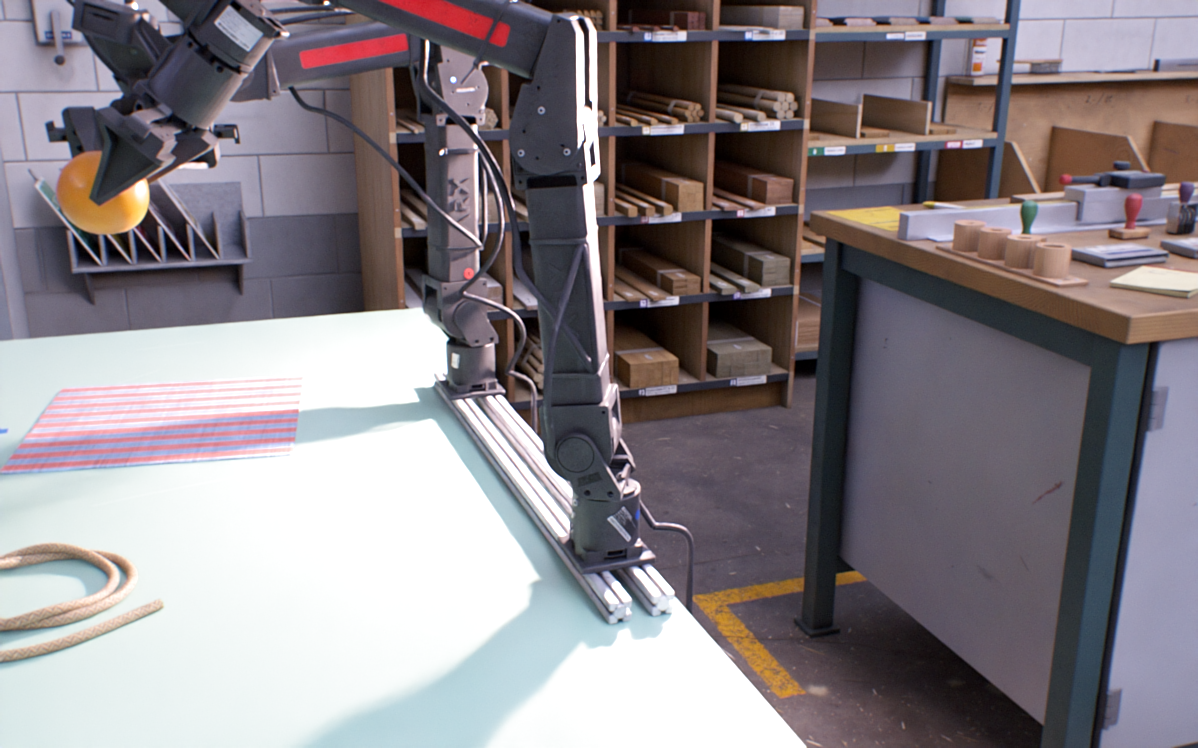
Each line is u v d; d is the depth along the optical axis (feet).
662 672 3.018
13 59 11.543
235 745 2.730
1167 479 5.637
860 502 7.932
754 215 12.066
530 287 3.158
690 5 11.772
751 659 8.042
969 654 6.960
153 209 11.823
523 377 4.979
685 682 2.976
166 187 11.812
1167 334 5.263
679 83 12.202
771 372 12.754
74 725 2.806
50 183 11.957
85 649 3.125
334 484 4.161
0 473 4.251
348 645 3.139
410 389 5.164
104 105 11.915
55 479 4.200
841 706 7.531
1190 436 5.605
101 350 5.695
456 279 4.687
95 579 3.493
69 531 3.800
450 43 3.041
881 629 8.442
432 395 5.088
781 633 8.372
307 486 4.144
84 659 3.079
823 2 14.182
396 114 12.194
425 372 5.398
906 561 7.482
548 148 3.028
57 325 12.363
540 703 2.885
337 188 12.897
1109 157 14.780
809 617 8.366
